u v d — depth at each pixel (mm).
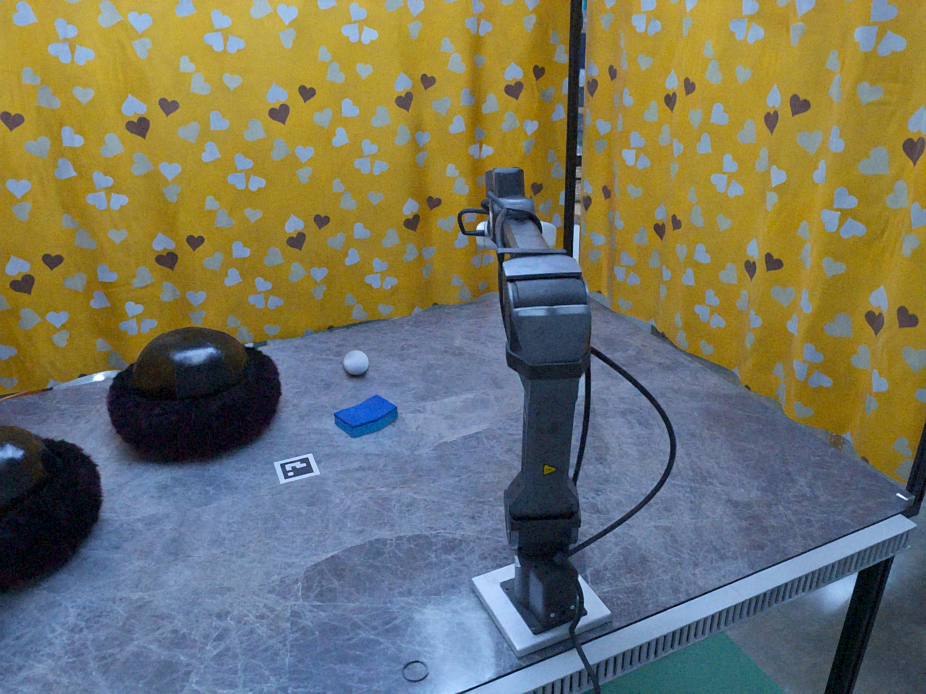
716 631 977
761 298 1367
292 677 883
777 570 1017
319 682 875
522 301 753
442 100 1656
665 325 1660
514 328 749
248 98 1484
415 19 1558
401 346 1667
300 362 1613
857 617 1250
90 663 909
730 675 1541
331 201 1642
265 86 1484
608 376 1513
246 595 1004
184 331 1330
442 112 1667
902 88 1053
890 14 1034
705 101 1392
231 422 1285
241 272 1633
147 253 1536
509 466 1248
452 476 1229
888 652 1851
